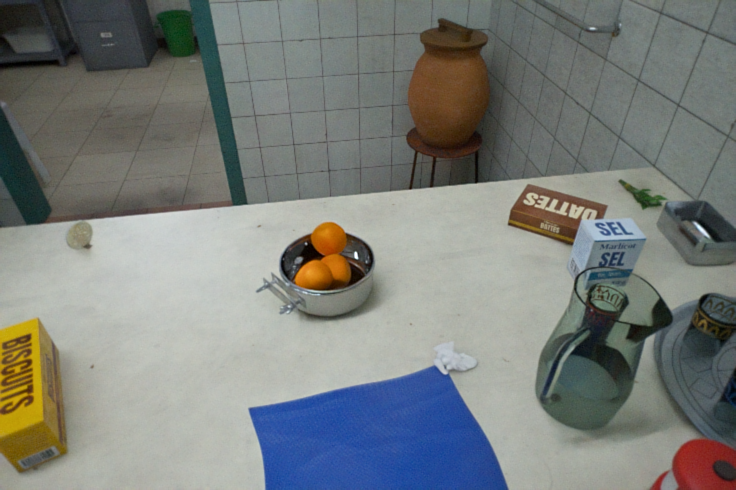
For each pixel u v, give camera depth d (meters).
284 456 0.624
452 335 0.776
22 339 0.682
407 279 0.877
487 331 0.781
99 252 0.947
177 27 3.960
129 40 3.792
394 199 1.076
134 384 0.712
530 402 0.681
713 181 1.008
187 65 3.964
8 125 2.103
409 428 0.652
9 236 0.990
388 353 0.750
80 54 4.211
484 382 0.707
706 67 0.995
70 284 0.878
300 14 1.913
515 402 0.681
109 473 0.611
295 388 0.704
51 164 2.740
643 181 1.120
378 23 1.977
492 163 2.159
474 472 0.605
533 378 0.712
